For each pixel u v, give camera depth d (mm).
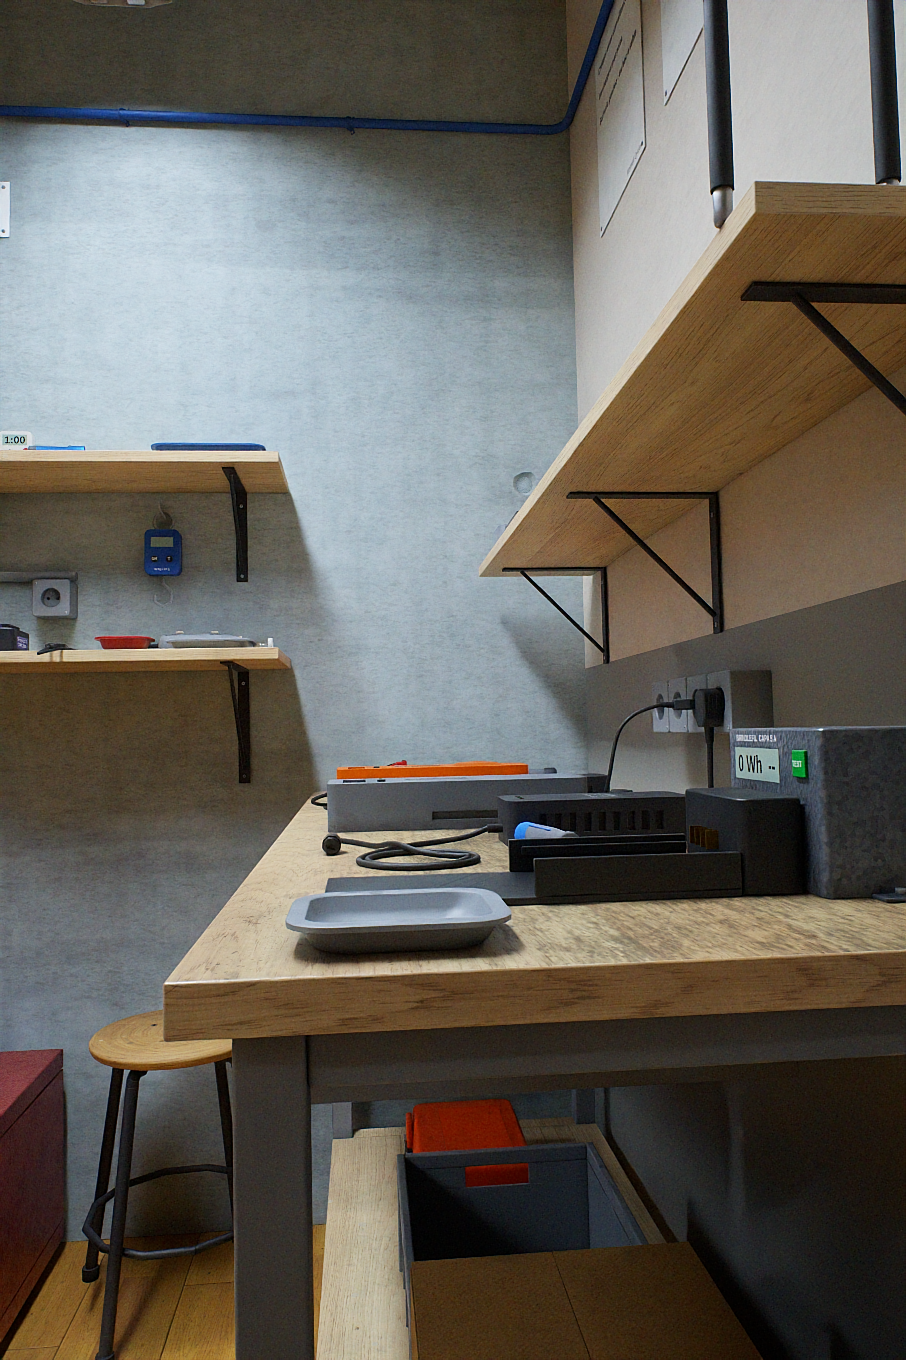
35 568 1989
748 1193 1233
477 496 2081
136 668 1901
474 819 1184
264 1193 509
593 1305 907
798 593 1063
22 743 1968
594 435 1026
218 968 508
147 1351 1578
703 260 672
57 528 1997
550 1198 1428
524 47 2144
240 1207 507
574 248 2116
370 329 2079
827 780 668
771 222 596
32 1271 1710
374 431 2068
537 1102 2026
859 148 919
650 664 1612
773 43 1101
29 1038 1940
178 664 1817
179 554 1981
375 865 854
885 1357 910
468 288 2104
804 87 1028
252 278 2061
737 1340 851
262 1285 506
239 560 1999
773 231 607
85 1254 1878
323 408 2061
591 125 1946
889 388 689
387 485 2065
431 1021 492
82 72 2051
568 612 2086
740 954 514
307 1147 514
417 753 2041
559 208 2132
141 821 1982
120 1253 1568
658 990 503
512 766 1625
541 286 2119
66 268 2026
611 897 673
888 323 752
